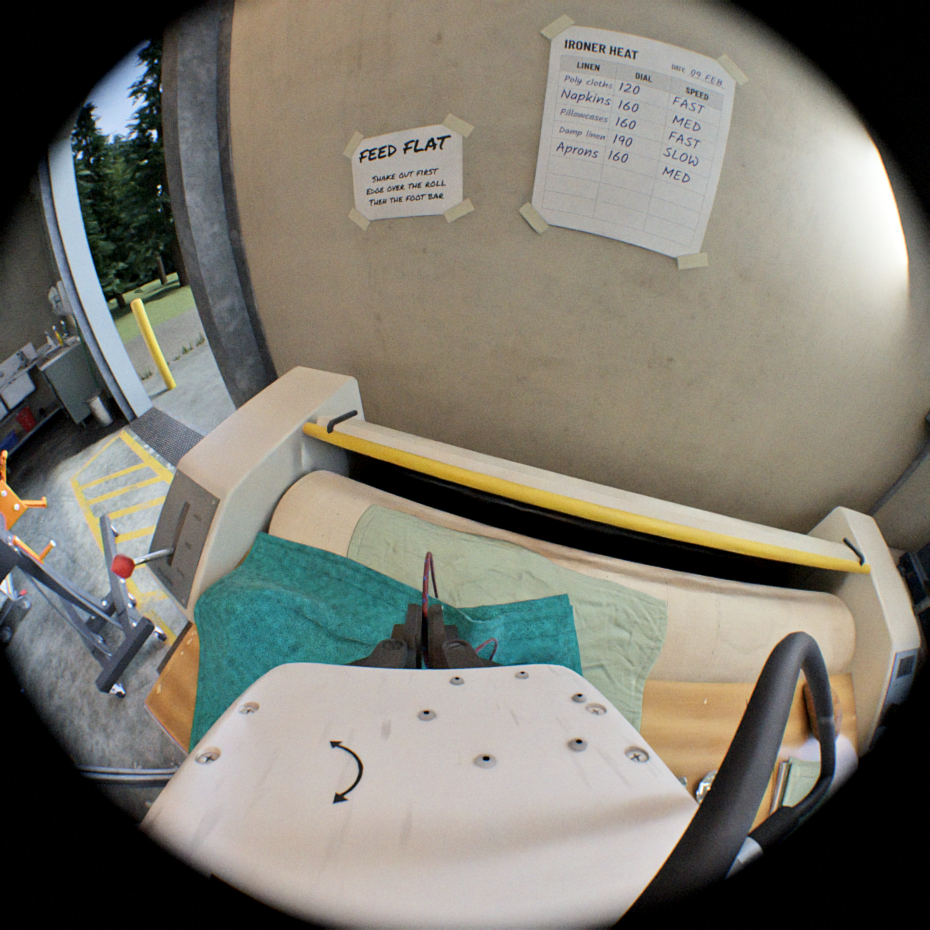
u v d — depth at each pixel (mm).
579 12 125
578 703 54
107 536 924
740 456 441
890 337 179
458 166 321
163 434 1782
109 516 1145
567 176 292
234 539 326
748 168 188
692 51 114
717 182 221
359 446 374
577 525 451
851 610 214
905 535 292
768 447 405
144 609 841
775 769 110
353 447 376
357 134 309
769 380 342
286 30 167
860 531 264
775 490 446
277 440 389
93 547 956
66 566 785
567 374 479
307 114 291
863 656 146
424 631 135
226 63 195
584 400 498
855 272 176
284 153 344
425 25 175
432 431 666
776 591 288
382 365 593
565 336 440
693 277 314
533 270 392
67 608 553
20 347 1114
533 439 589
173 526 298
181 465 338
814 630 211
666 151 224
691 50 114
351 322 549
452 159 315
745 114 142
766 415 376
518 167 303
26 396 1335
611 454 548
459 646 105
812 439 352
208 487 318
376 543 345
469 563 332
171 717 155
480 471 386
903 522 286
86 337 1257
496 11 148
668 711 215
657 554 432
